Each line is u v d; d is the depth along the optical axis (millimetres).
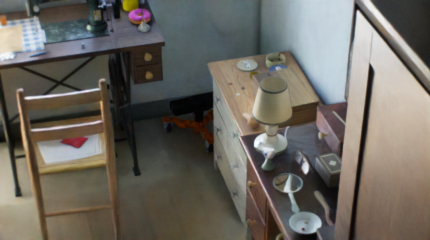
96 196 4195
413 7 1509
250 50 4633
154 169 4360
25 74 4350
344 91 3505
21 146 4514
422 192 1512
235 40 4570
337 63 3531
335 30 3493
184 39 4481
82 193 4213
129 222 4048
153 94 4629
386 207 1683
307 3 3770
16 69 4319
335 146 3246
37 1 3823
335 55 3539
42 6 4159
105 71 4465
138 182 4279
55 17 4079
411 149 1528
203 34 4495
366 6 1549
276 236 3332
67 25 4010
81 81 4462
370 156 1721
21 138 4556
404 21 1470
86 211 3822
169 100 4670
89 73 4447
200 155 4451
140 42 3894
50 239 3957
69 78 4432
